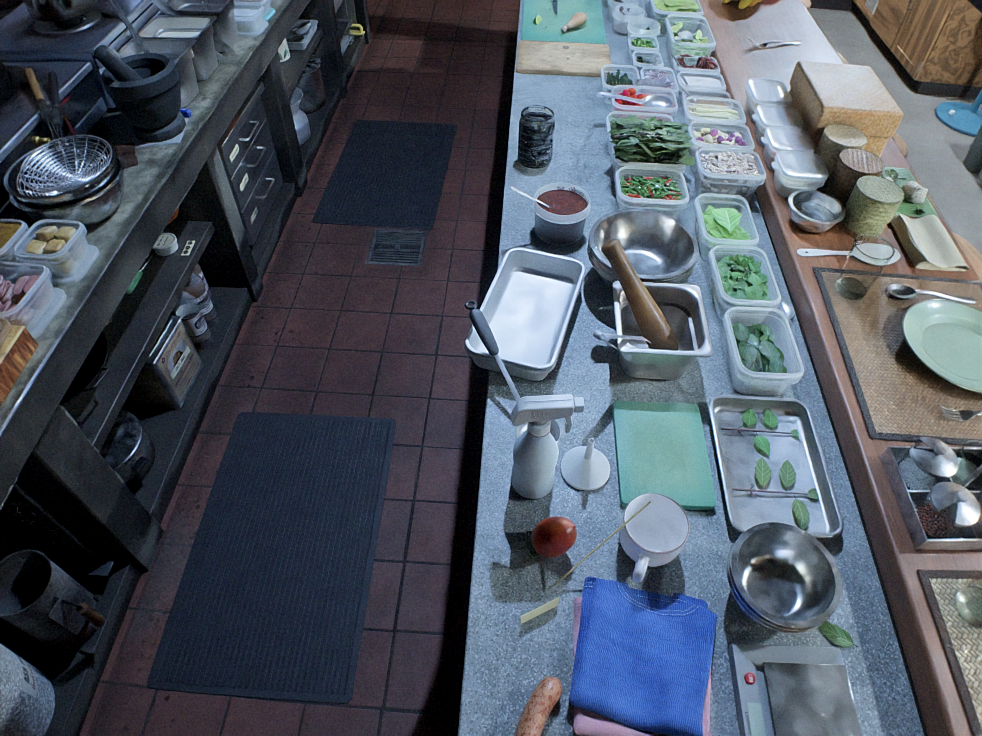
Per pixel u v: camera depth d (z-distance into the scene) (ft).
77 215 5.097
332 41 11.052
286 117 9.001
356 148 10.771
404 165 10.456
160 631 5.710
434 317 8.287
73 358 4.703
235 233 7.614
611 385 3.850
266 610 5.850
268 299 8.455
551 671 2.814
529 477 3.191
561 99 6.041
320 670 5.530
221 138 7.532
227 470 6.781
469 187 10.109
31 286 4.529
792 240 4.474
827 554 2.899
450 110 11.634
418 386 7.568
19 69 6.045
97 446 5.502
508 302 4.214
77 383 5.823
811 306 4.060
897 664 2.832
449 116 11.496
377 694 5.425
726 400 3.718
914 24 12.383
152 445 6.577
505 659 2.844
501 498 3.360
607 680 2.723
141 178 5.823
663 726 2.603
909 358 3.773
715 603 3.016
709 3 7.217
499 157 10.666
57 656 5.289
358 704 5.370
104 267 5.039
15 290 4.526
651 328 3.825
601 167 5.319
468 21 14.188
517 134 5.626
